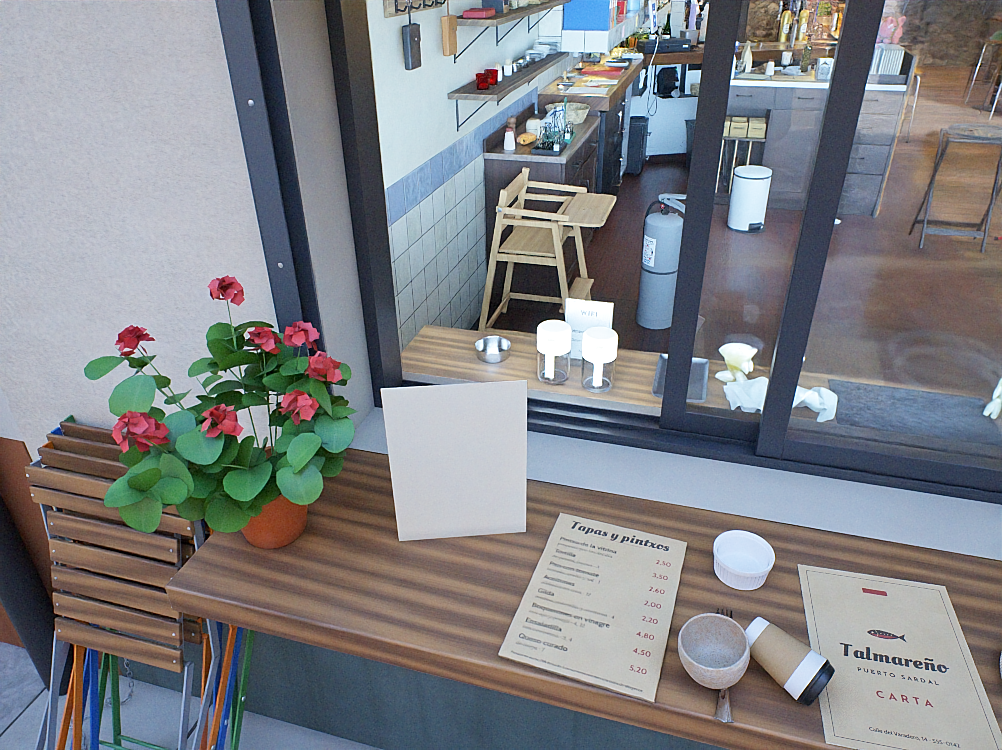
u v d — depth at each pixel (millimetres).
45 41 1148
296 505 1141
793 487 1287
